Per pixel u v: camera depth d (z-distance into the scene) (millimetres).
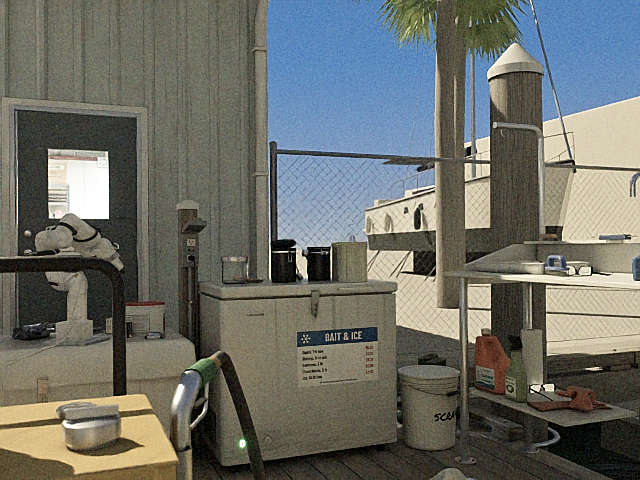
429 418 3063
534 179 3448
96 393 2517
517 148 3445
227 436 2740
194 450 3113
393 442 3210
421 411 3074
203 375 1145
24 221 4343
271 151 5056
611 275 2479
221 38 4907
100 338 2636
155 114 4709
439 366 3315
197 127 4828
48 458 803
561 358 4747
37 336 2740
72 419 852
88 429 828
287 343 2847
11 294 4304
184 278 3166
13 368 2387
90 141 4511
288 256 3037
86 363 2485
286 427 2841
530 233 3436
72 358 2468
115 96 4577
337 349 2940
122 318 1199
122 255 4586
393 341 3054
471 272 2870
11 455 817
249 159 4981
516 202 3444
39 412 1031
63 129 4444
